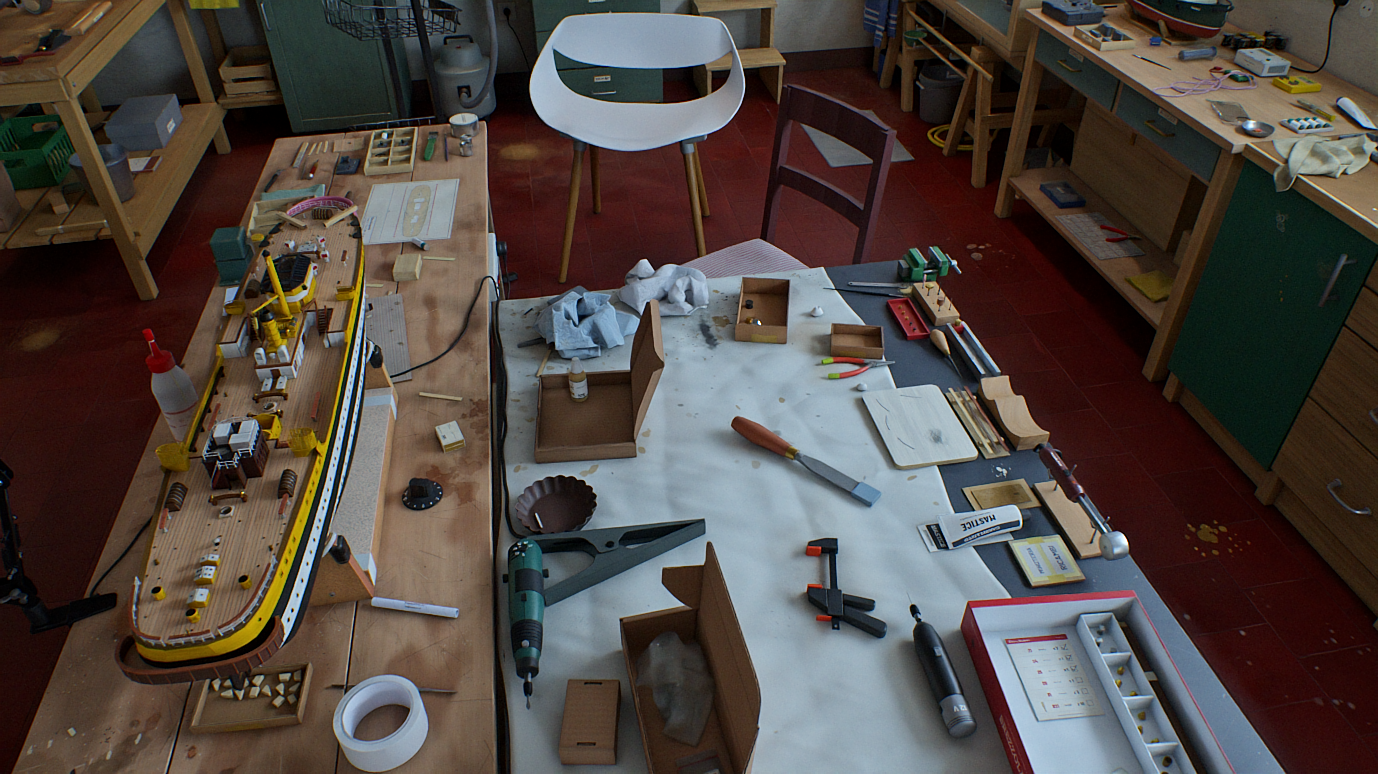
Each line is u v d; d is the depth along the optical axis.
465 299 1.849
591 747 1.067
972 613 1.187
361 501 1.356
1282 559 2.295
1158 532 2.372
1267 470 2.389
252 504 1.077
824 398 1.622
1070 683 1.162
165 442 1.520
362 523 1.321
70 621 1.230
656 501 1.428
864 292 1.882
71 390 2.890
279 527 1.048
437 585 1.279
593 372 1.640
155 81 4.467
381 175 2.300
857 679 1.177
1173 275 3.013
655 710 1.141
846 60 5.035
